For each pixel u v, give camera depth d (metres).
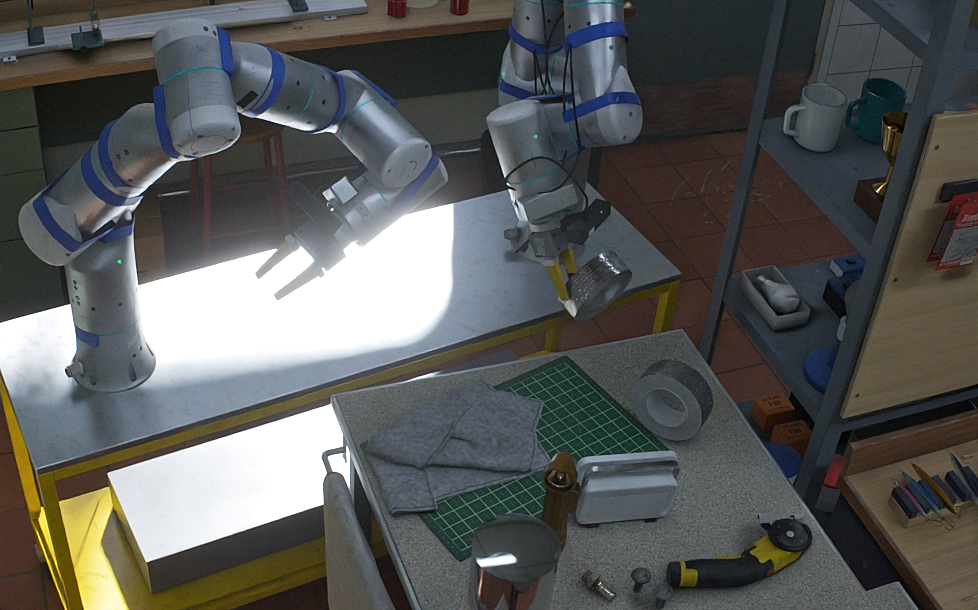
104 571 2.557
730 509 2.113
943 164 1.801
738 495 2.140
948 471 2.126
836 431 2.142
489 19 3.220
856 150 2.160
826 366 2.209
